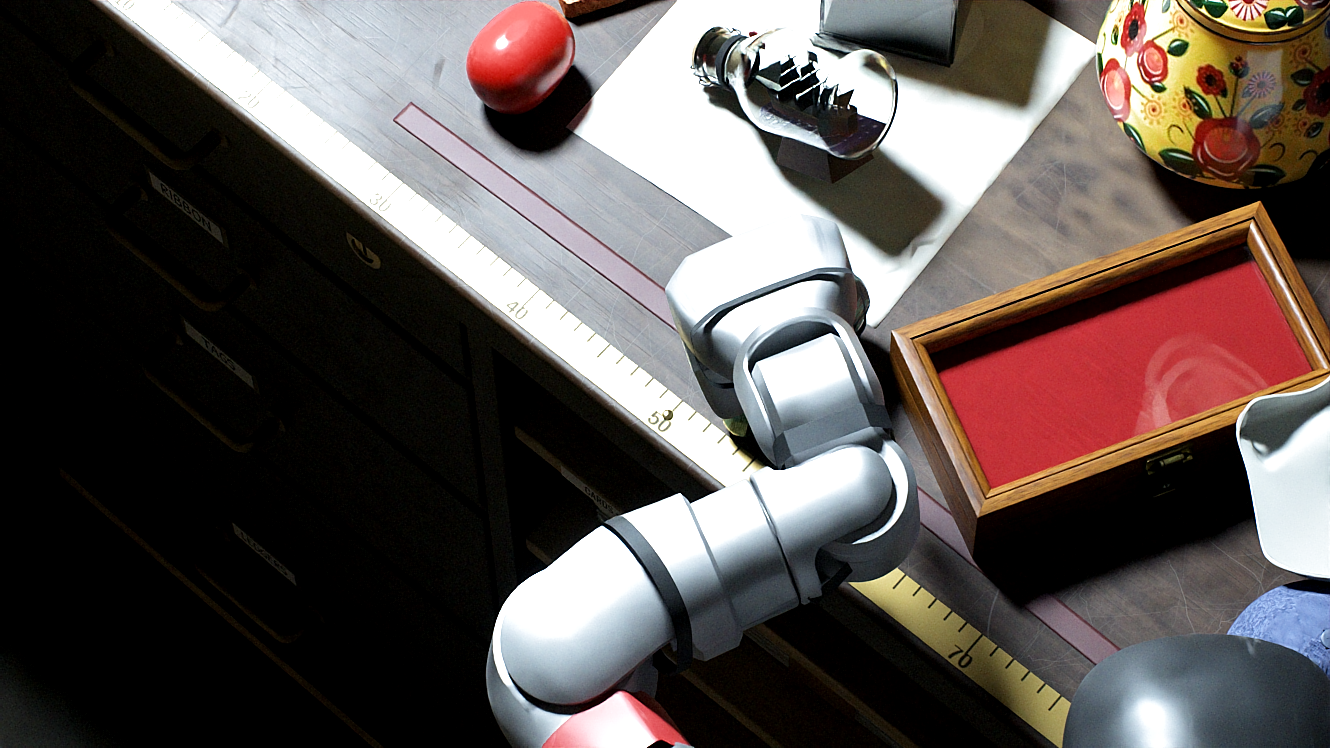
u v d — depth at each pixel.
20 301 2.544
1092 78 1.931
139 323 2.373
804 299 1.619
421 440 2.137
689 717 2.242
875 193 1.895
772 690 2.106
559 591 1.539
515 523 2.136
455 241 1.883
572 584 1.539
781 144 1.889
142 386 2.462
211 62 1.943
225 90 1.933
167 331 2.331
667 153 1.909
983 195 1.894
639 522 1.549
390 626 2.425
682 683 2.254
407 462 2.180
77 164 2.248
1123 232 1.881
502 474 2.084
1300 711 1.309
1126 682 1.325
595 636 1.527
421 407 2.099
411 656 2.436
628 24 1.952
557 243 1.882
